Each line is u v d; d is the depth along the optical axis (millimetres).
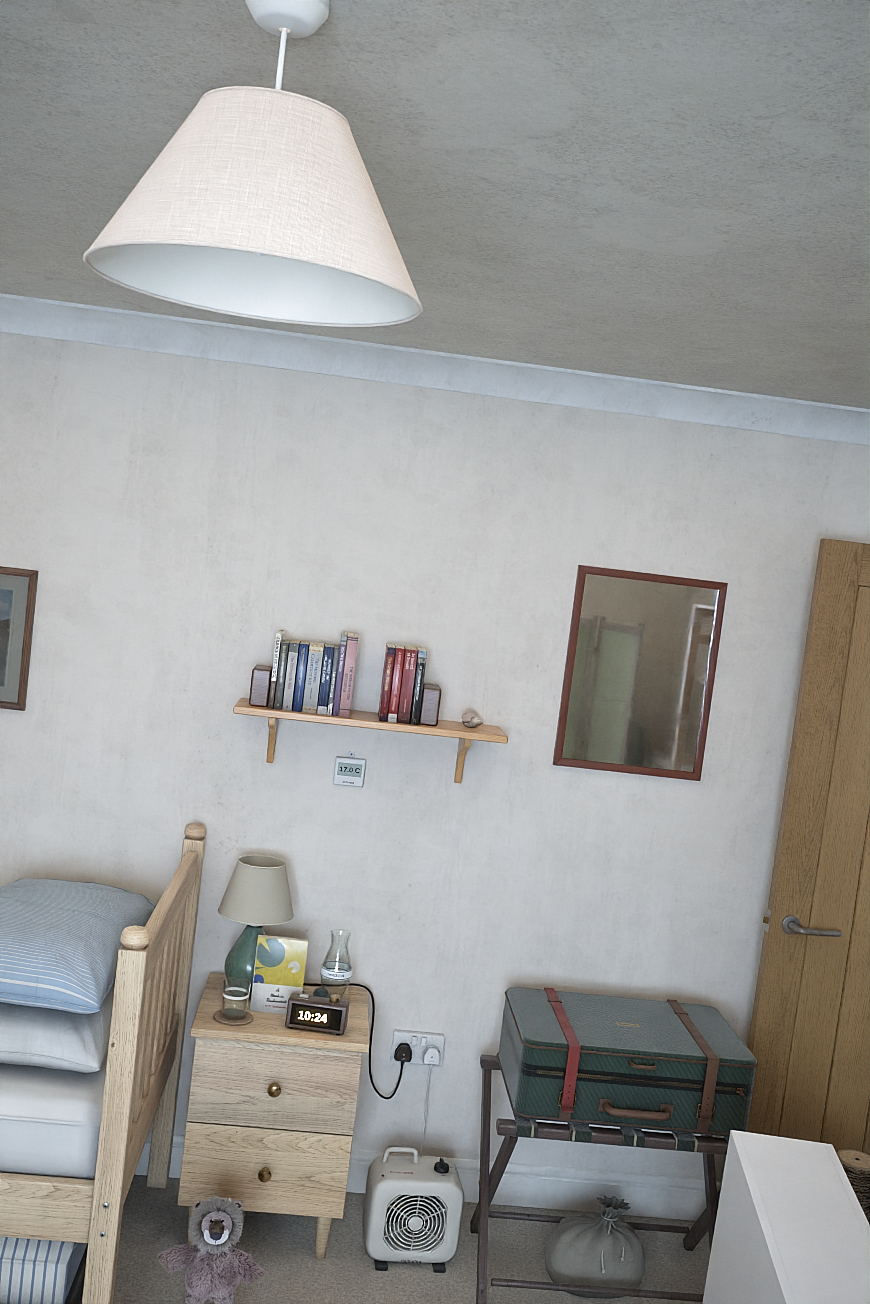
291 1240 3238
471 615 3414
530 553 3410
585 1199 3560
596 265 2163
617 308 2485
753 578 3456
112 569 3341
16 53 1488
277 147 1147
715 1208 3199
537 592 3420
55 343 3283
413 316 1308
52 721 3364
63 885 3046
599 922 3510
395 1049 3467
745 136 1471
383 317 1369
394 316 1352
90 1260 2467
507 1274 3202
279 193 1126
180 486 3334
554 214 1886
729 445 3421
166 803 3403
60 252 2593
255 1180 3086
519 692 3440
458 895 3477
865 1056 3428
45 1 1326
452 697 3429
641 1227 3368
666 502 3423
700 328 2579
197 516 3344
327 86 1473
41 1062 2583
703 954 3537
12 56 1500
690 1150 2984
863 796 3361
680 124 1458
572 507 3407
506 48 1304
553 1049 2962
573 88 1389
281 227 1111
